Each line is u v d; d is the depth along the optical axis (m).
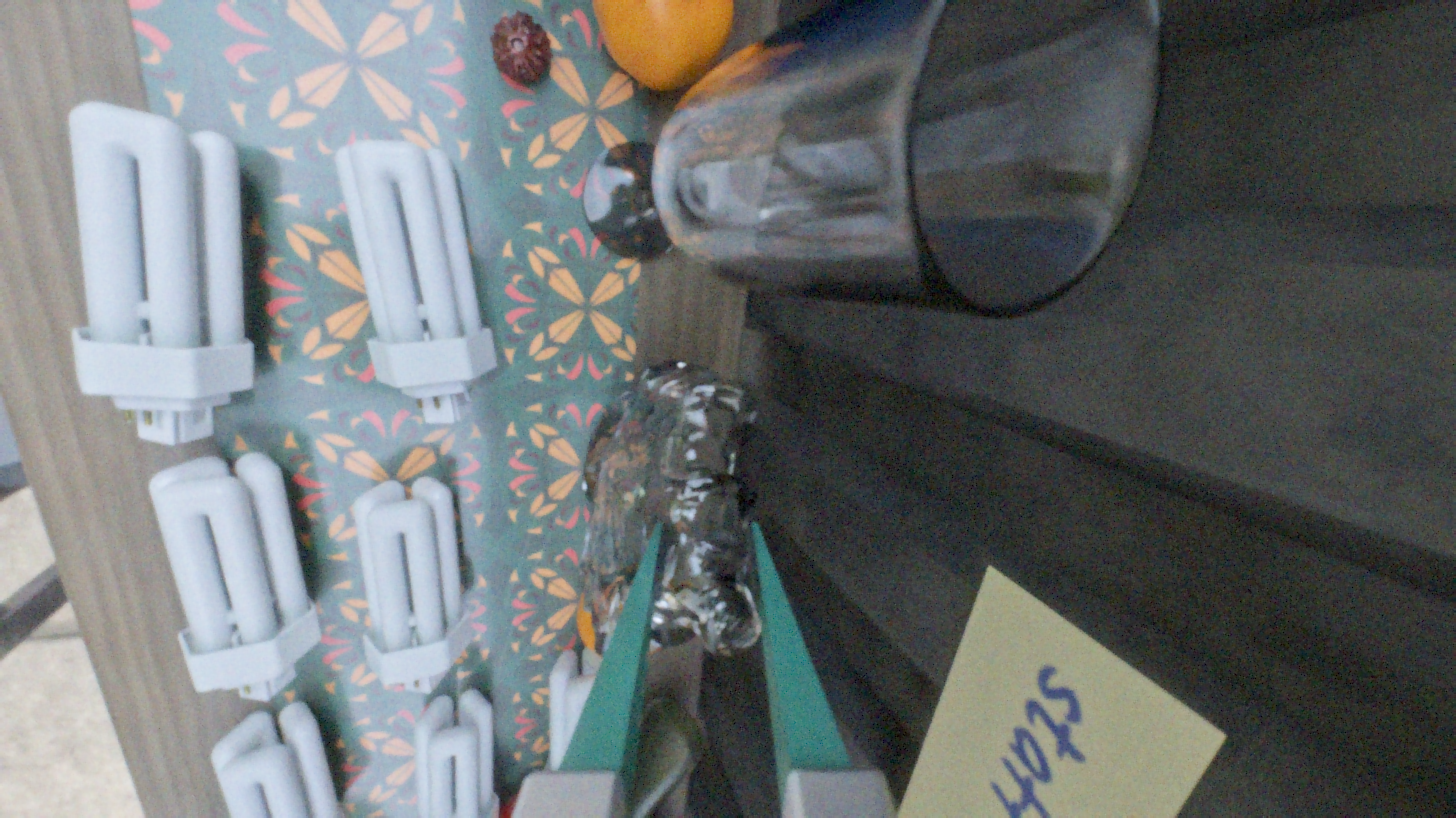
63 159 0.170
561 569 0.299
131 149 0.150
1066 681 0.134
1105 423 0.125
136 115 0.149
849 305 0.216
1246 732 0.109
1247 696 0.113
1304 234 0.099
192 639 0.208
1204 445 0.107
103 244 0.152
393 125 0.203
